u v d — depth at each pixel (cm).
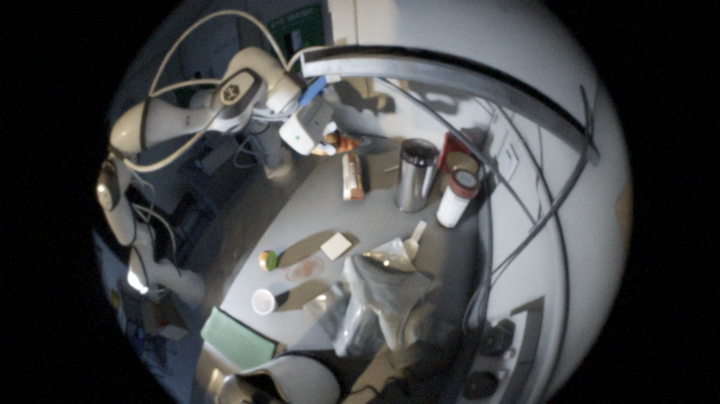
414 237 44.5
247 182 89.0
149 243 25.7
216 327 28.4
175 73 65.3
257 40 51.8
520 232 25.6
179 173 115.3
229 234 67.1
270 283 39.9
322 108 38.8
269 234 49.6
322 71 15.0
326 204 56.0
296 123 27.9
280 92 27.7
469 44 10.0
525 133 27.0
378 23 11.8
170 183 115.1
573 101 5.8
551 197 17.0
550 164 17.6
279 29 47.8
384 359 27.9
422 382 22.4
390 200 55.8
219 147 99.7
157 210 90.1
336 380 22.7
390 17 10.8
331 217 52.8
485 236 40.2
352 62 13.4
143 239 22.5
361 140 77.2
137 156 15.3
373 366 26.9
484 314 26.7
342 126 85.3
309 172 89.8
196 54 59.1
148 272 20.5
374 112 73.4
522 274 20.5
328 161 69.9
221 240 65.0
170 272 32.7
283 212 54.7
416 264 42.3
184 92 80.9
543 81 7.7
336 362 27.7
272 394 17.1
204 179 99.6
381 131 79.6
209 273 54.0
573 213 10.9
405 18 10.4
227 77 20.6
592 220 6.5
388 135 79.8
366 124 79.6
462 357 23.0
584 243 7.5
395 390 22.2
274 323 33.0
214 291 49.1
